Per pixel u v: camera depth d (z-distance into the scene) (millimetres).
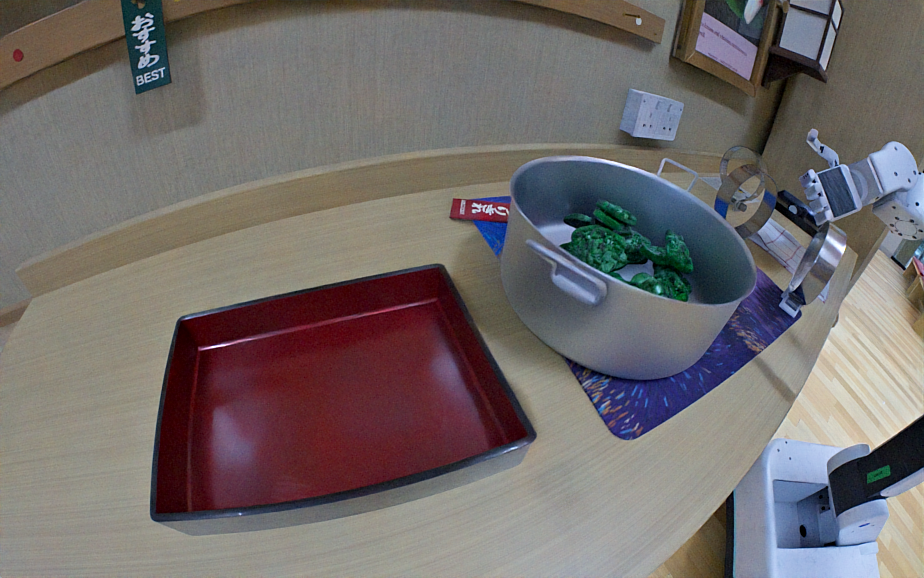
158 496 107
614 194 387
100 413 152
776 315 332
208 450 163
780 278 408
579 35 415
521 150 485
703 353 251
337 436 194
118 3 132
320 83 326
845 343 1564
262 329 241
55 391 144
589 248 324
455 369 246
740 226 435
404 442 199
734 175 370
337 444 190
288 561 130
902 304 2210
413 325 274
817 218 318
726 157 577
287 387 214
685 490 182
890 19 295
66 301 220
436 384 235
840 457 444
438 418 215
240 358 224
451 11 331
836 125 581
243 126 309
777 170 830
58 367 161
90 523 92
